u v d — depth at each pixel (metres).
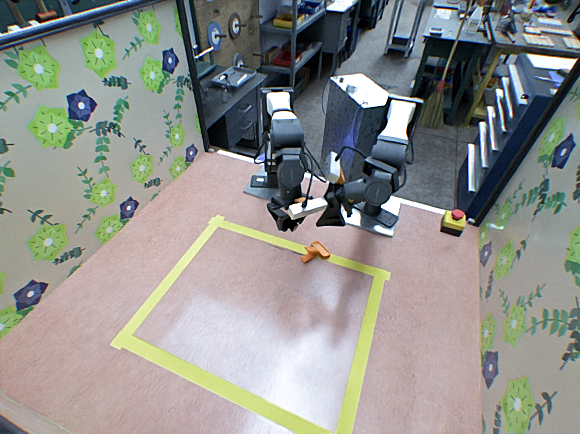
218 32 2.339
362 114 1.796
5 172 0.740
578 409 0.475
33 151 0.784
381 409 0.746
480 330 0.888
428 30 2.992
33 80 0.738
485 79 2.958
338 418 0.731
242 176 1.365
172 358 0.819
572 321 0.545
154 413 0.731
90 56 0.847
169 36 1.082
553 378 0.547
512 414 0.628
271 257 1.058
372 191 0.679
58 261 0.938
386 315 0.917
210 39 2.274
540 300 0.654
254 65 3.035
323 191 1.305
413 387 0.782
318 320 0.902
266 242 1.104
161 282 0.980
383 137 0.732
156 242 1.094
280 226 0.846
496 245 0.961
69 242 0.954
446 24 3.157
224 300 0.941
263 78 2.104
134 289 0.961
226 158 1.458
